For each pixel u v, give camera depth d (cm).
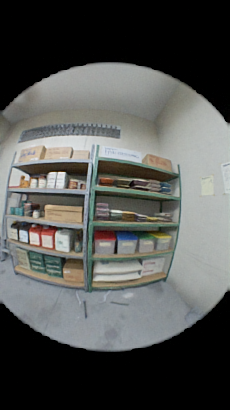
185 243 84.1
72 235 100.3
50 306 48.9
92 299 71.9
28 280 70.6
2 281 44.2
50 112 114.8
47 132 119.3
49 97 78.2
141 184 95.5
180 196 96.8
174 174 96.1
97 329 35.7
